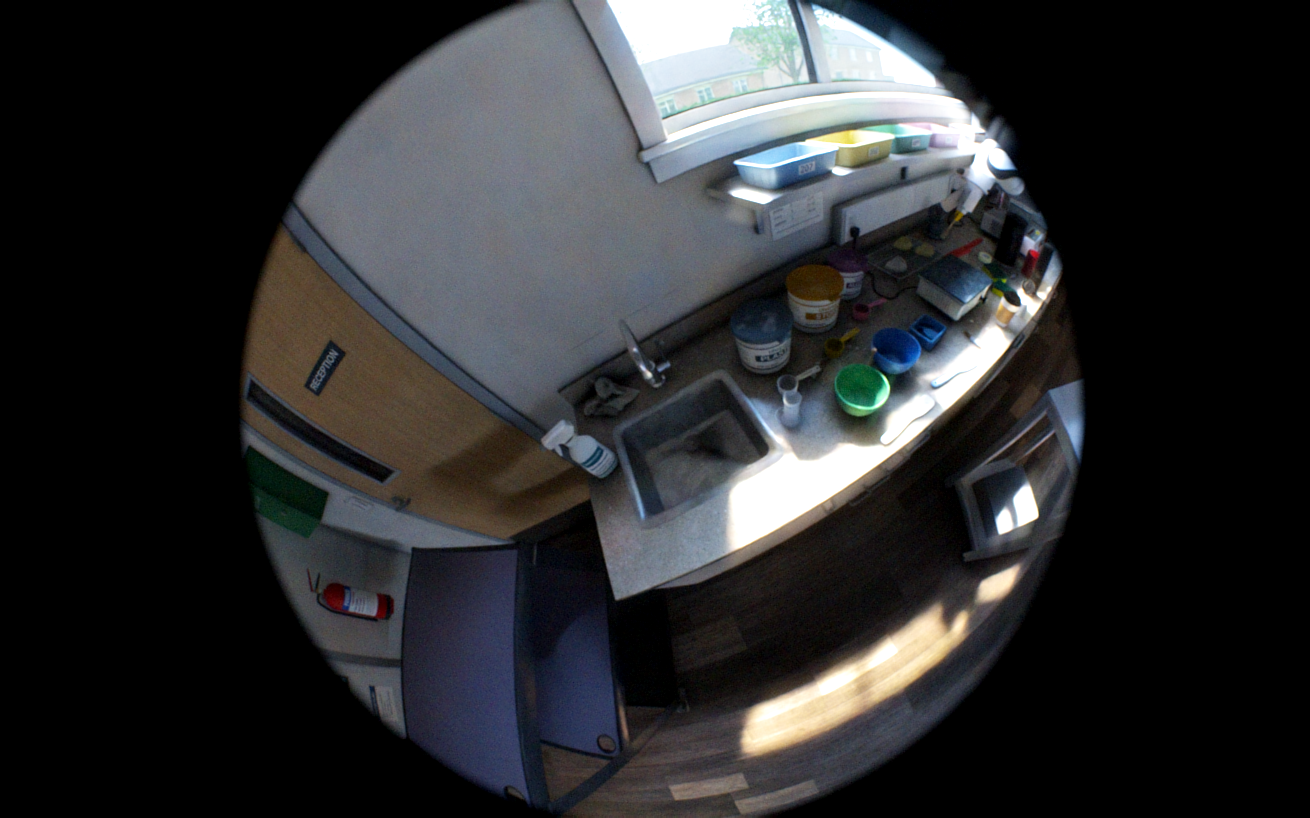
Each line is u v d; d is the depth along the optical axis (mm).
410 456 811
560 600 800
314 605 566
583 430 856
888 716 560
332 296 387
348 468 713
